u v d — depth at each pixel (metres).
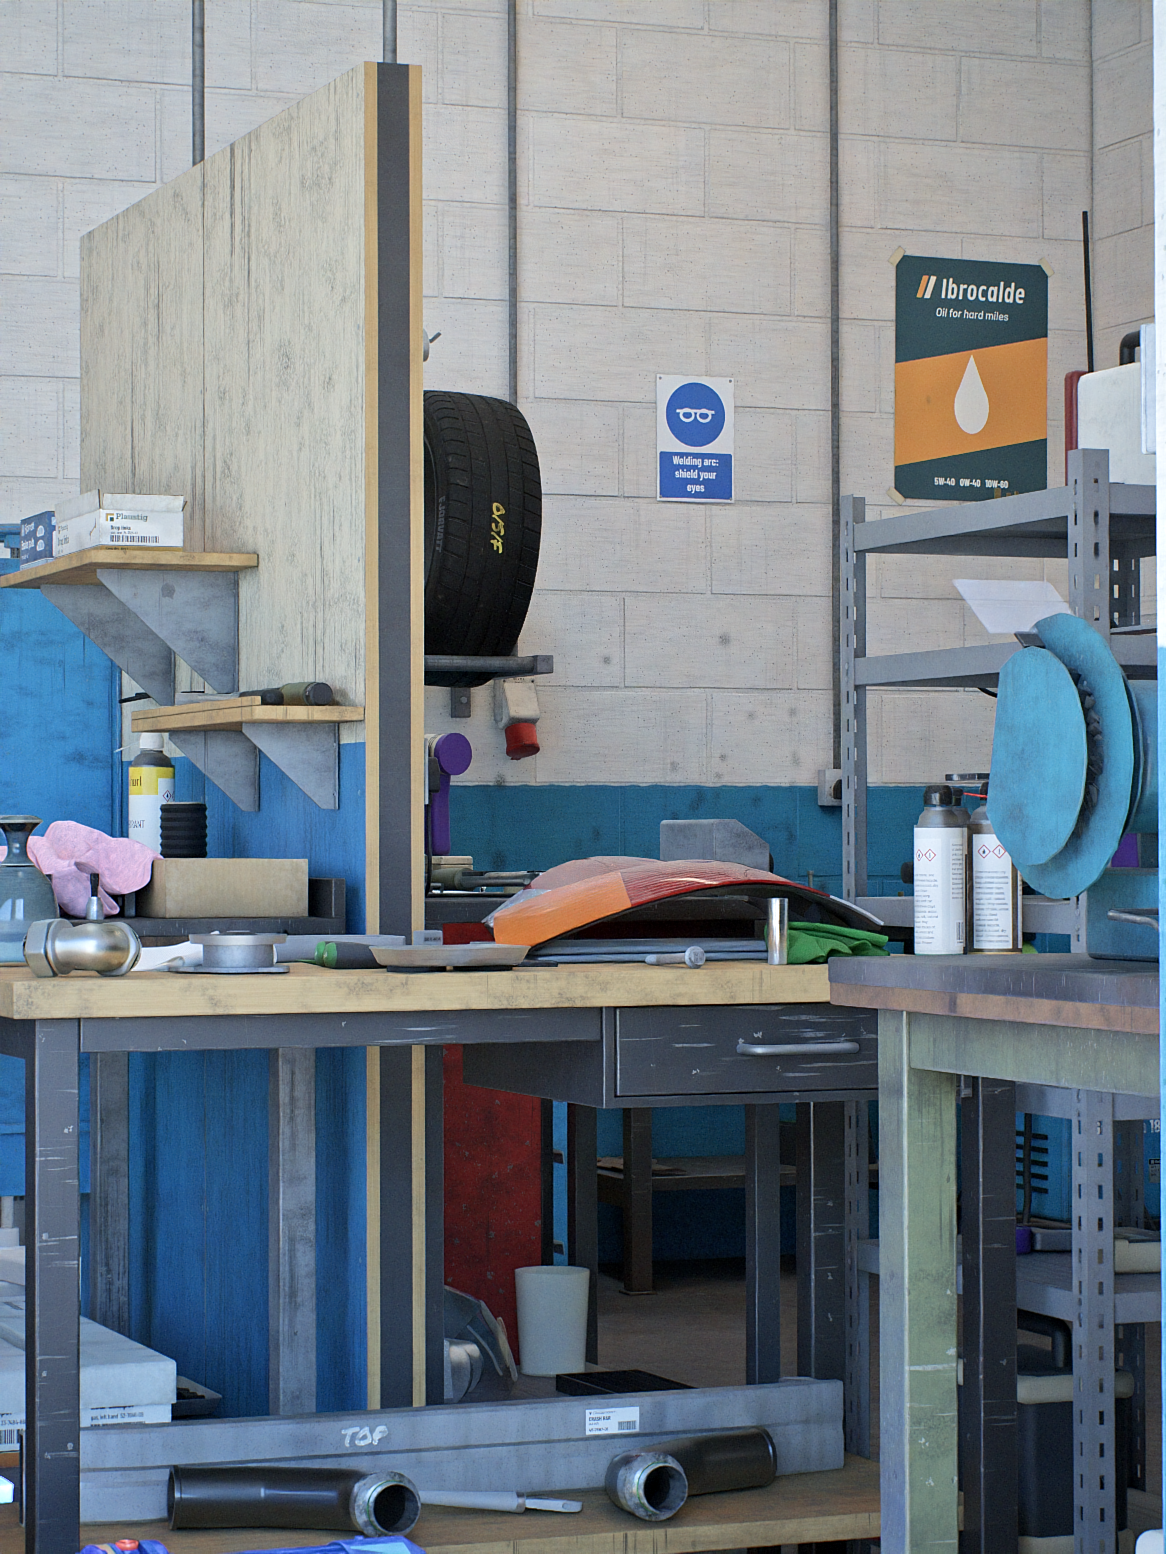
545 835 8.716
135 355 5.840
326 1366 4.910
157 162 8.404
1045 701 2.951
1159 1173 8.362
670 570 8.845
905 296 9.084
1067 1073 2.826
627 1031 4.255
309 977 4.088
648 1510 4.336
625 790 8.792
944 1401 3.080
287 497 5.086
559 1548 4.270
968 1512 4.443
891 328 9.071
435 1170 4.837
